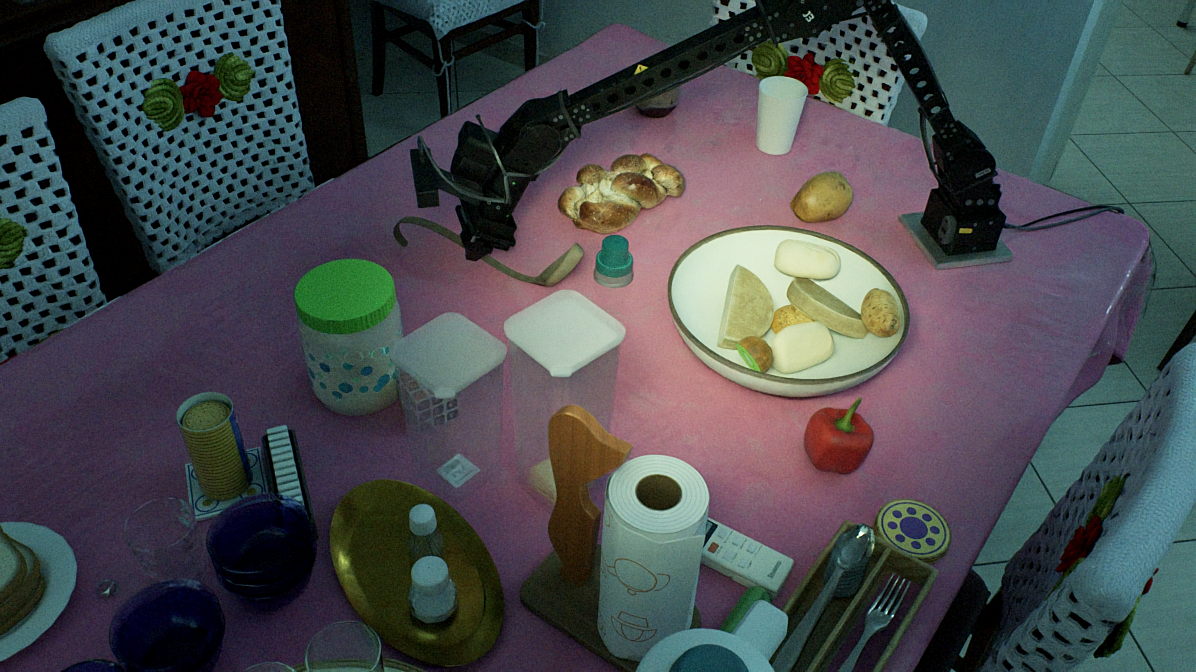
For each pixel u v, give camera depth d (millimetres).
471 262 1565
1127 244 1677
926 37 2711
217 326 1424
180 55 1807
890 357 1314
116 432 1268
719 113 1952
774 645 823
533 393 1362
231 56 1880
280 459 1185
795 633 1059
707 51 1371
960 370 1444
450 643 1073
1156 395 1229
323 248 1568
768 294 1473
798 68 2034
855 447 1237
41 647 1044
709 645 773
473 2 3002
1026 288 1595
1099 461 1314
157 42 1761
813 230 1681
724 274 1512
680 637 798
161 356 1373
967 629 1497
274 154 2049
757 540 1201
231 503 1187
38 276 1586
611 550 966
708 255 1497
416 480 1239
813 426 1264
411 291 1505
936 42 2702
